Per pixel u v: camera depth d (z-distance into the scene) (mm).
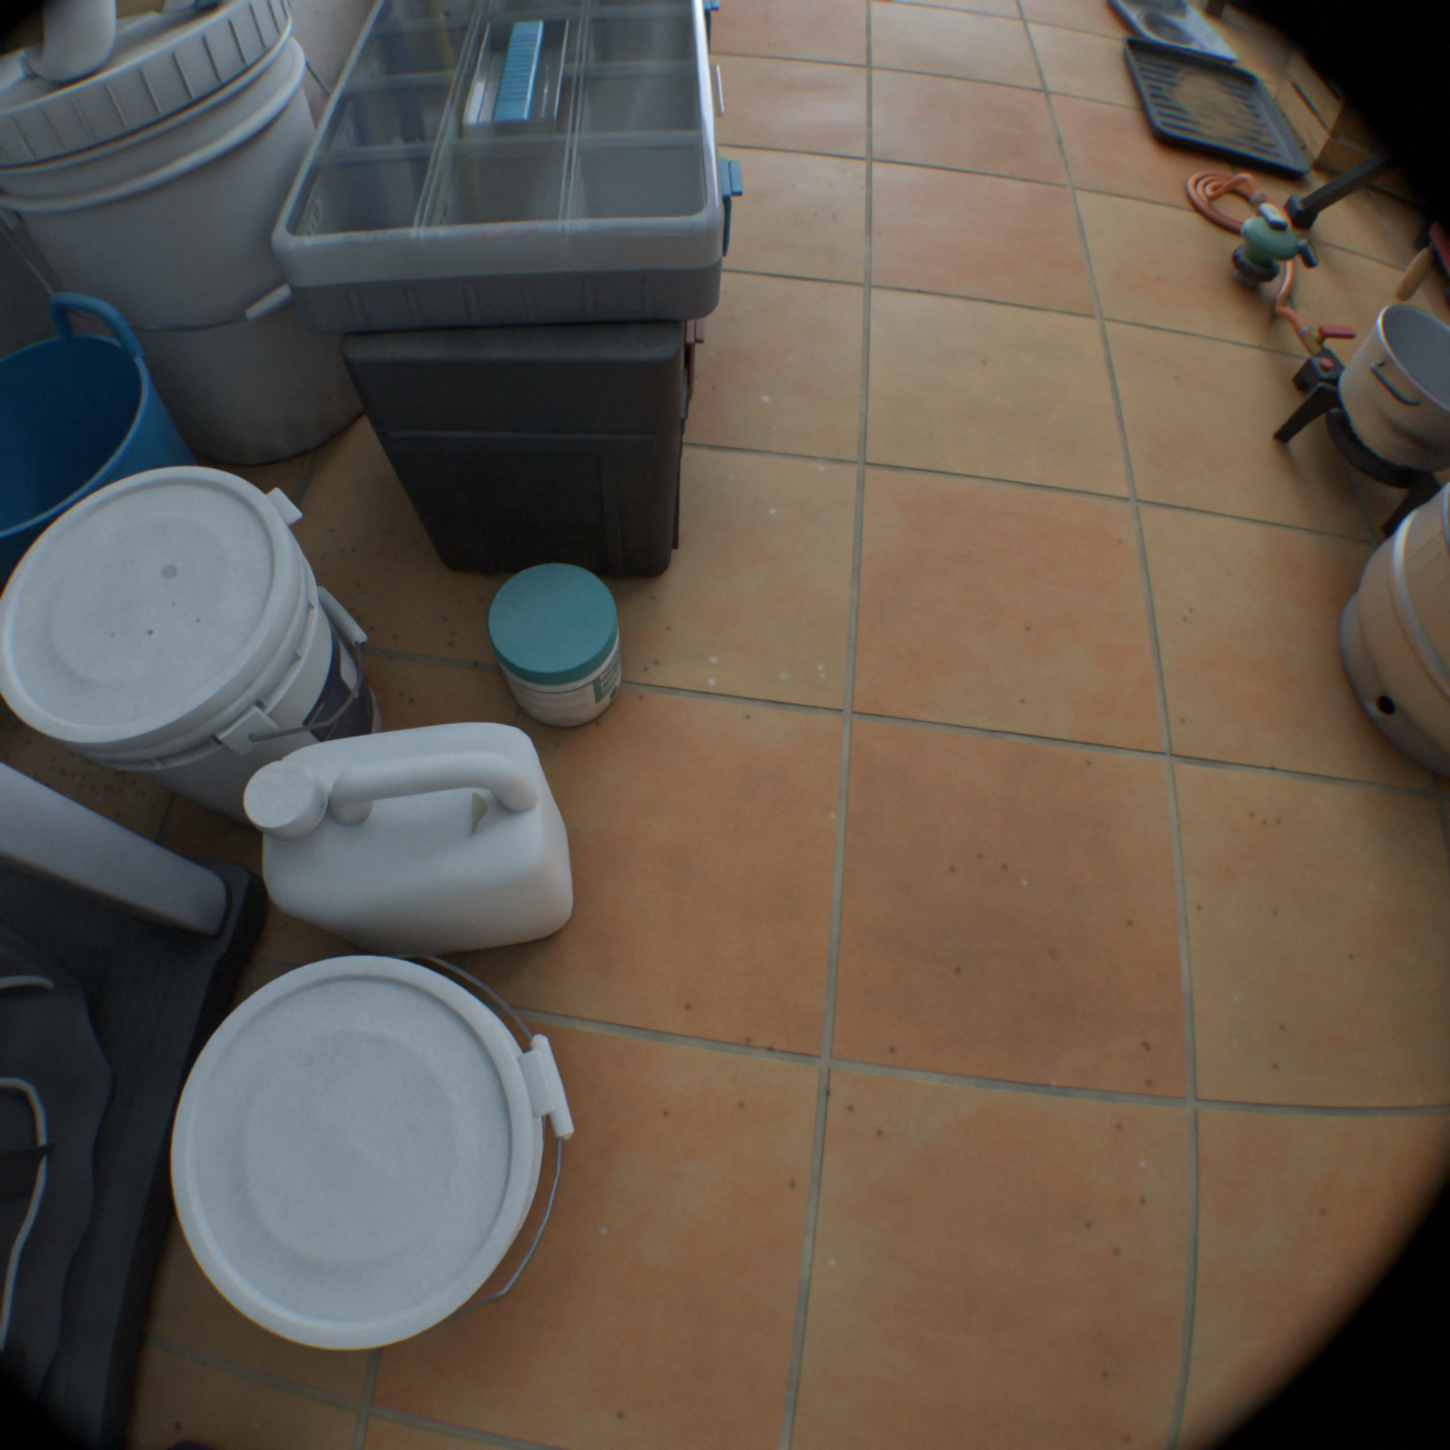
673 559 877
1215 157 1218
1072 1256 590
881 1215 610
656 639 835
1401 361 844
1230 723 780
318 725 606
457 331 609
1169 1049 654
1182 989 675
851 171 1180
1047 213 1135
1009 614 839
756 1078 657
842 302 1047
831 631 834
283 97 656
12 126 531
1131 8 1493
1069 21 1443
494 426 661
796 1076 657
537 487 732
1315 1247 574
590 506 754
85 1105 534
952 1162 625
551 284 573
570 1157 635
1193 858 724
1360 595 768
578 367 600
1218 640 821
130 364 707
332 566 884
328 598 726
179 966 635
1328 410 873
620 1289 592
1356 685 786
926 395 972
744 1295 589
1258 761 762
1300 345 1019
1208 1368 542
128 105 552
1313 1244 575
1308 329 948
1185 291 1062
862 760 774
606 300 586
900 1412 548
